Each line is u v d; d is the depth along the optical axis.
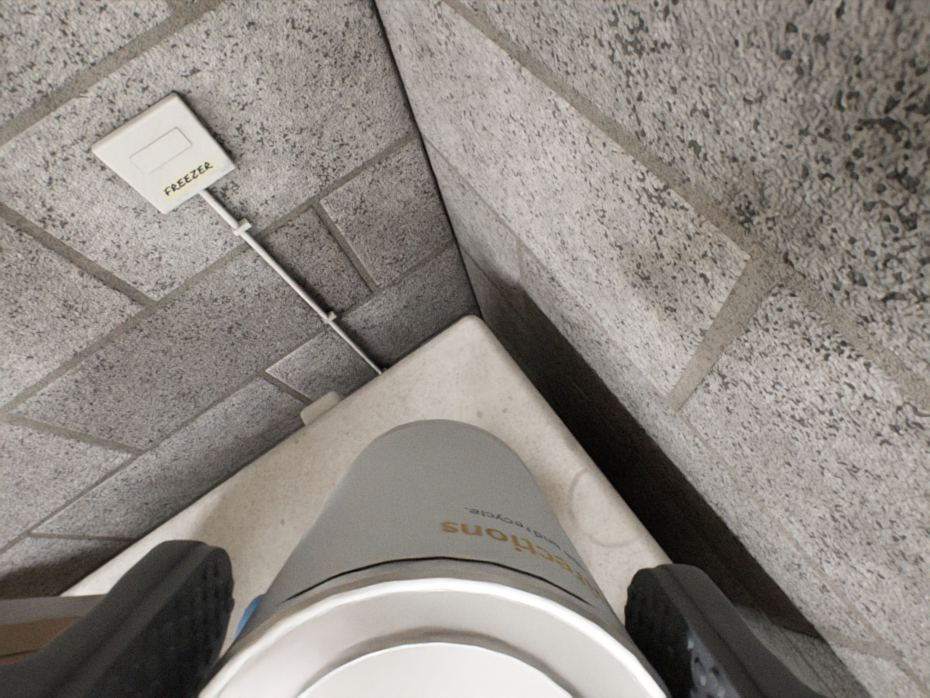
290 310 0.705
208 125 0.451
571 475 0.461
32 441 0.618
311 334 0.778
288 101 0.476
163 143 0.427
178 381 0.685
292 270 0.649
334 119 0.518
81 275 0.491
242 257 0.587
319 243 0.639
